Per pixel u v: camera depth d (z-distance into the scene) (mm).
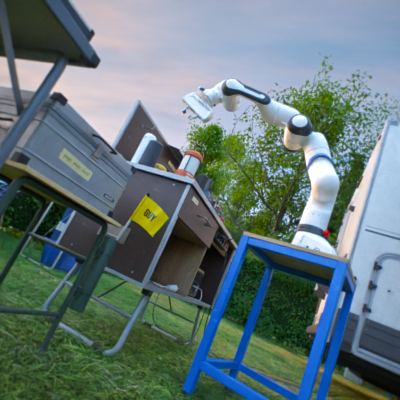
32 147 709
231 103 1560
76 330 1252
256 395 947
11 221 3615
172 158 1899
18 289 1536
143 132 1565
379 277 2492
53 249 2784
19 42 694
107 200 980
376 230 2643
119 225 1015
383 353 2277
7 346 829
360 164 12384
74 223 1285
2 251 2494
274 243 1138
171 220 1158
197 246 1619
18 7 577
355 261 2596
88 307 1741
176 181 1221
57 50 622
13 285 1572
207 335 1106
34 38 653
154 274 1627
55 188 743
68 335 1171
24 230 3791
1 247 2681
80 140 821
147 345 1509
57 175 789
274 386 1255
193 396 1083
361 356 2324
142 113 1515
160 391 963
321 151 1362
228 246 2136
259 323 6219
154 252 1128
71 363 905
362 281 2524
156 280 1611
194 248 1620
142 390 938
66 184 822
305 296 6185
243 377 1781
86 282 987
